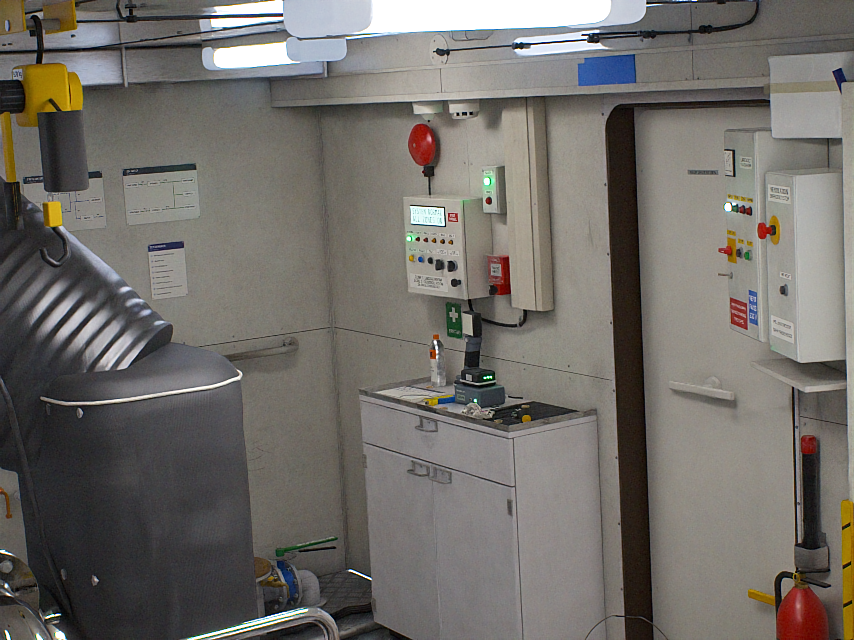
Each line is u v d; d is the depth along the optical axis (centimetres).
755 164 402.7
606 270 506.3
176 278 620.0
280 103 628.8
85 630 317.2
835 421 432.2
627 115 500.1
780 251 395.1
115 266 606.2
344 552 674.2
